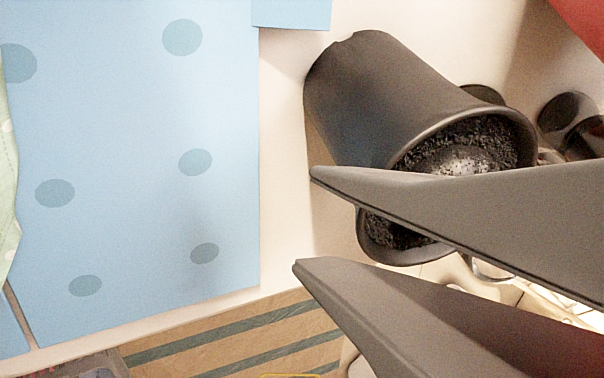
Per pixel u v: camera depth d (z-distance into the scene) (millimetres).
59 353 371
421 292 122
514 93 379
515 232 81
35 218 288
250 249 366
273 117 315
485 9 324
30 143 261
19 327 333
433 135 239
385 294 118
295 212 371
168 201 315
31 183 275
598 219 71
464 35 330
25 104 249
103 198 297
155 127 281
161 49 257
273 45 286
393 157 228
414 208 96
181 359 1749
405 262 281
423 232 95
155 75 264
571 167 74
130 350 1626
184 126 288
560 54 372
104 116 267
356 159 256
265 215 362
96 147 276
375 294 117
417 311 114
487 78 360
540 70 375
